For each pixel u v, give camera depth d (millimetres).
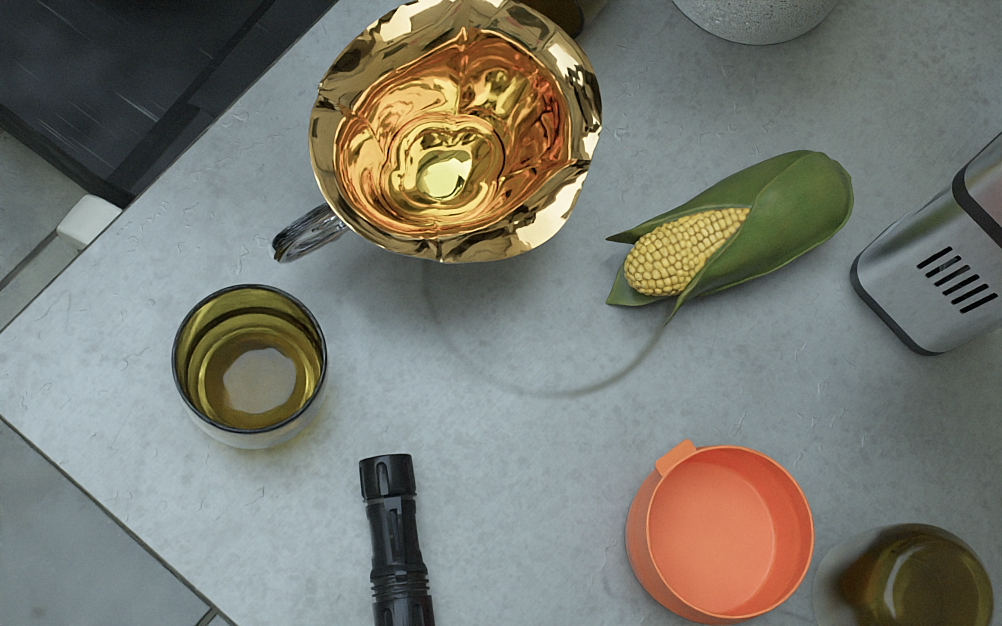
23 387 802
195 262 829
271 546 800
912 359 868
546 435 831
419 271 843
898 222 844
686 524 828
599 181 868
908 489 850
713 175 878
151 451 803
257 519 802
